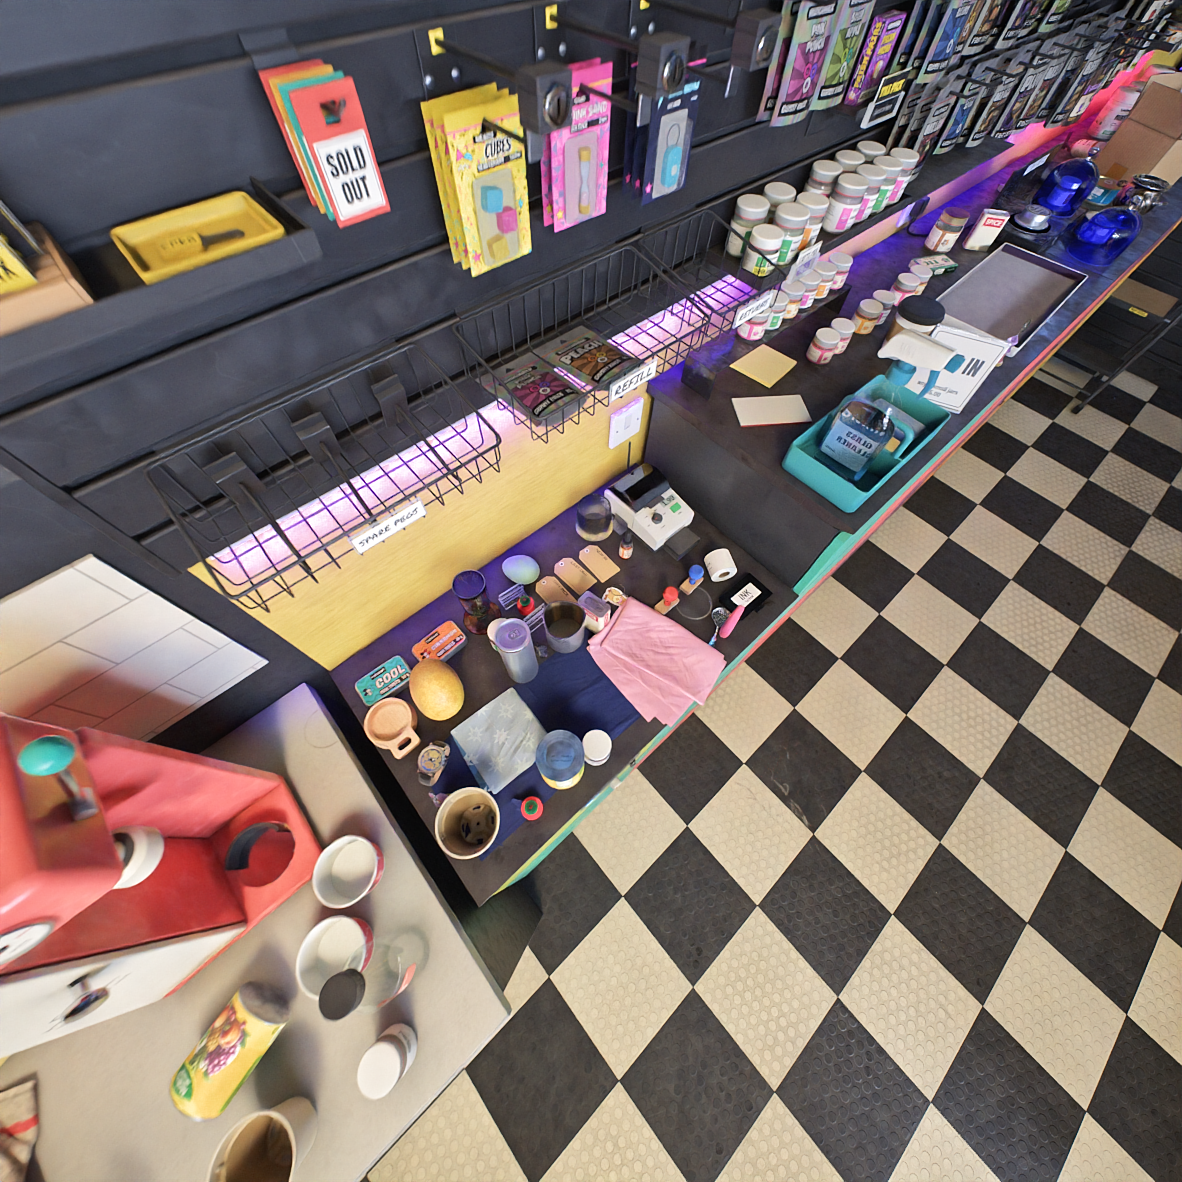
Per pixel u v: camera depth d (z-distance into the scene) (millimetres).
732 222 738
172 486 468
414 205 446
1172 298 2313
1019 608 1995
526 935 1048
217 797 649
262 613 681
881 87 666
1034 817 1599
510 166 424
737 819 1581
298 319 445
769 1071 1277
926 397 922
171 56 306
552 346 640
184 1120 575
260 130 345
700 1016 1332
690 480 1032
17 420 361
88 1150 560
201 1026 618
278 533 467
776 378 949
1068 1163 1198
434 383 596
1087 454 2451
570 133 455
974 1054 1301
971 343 839
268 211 360
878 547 2135
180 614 583
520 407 570
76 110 286
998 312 1088
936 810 1605
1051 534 2191
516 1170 1178
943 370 882
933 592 2026
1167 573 2097
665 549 1021
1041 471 2385
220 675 695
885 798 1621
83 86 291
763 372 958
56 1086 586
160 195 334
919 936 1432
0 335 260
